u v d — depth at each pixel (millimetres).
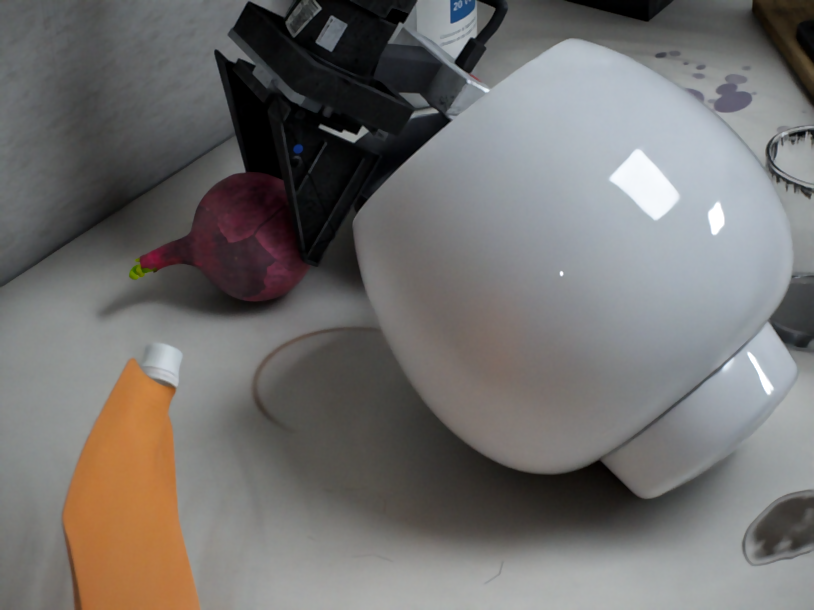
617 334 818
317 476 950
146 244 1134
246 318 1067
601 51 881
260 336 1052
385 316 885
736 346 851
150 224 1153
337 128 1011
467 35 1257
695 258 823
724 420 858
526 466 884
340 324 1061
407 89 1052
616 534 909
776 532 906
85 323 1066
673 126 847
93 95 1119
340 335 1052
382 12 1002
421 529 915
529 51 1337
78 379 1022
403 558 898
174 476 779
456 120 850
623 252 816
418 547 904
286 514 926
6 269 1103
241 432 981
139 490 703
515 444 864
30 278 1106
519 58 1328
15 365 1033
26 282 1102
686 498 930
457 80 1036
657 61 1322
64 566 896
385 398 1003
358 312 1070
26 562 899
